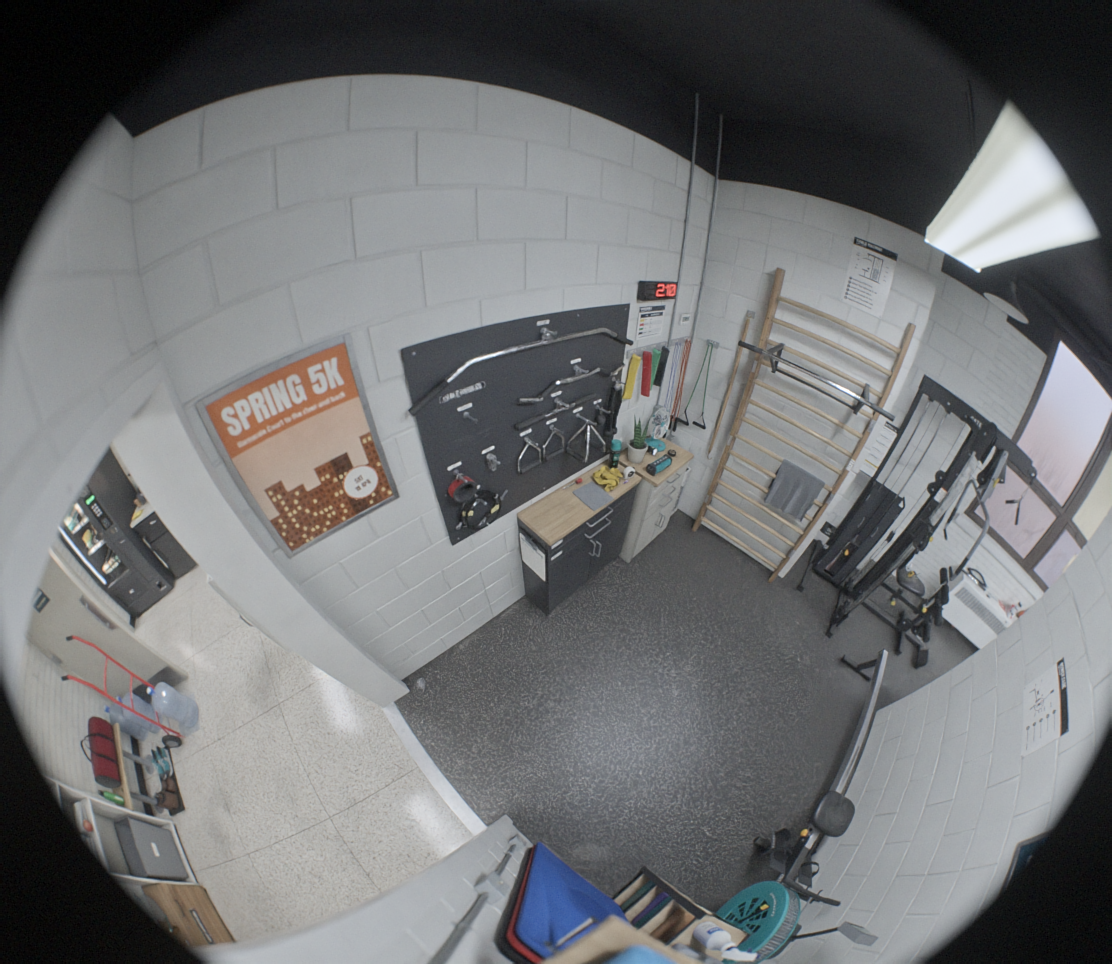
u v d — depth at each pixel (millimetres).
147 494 415
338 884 687
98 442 144
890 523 1791
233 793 862
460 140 608
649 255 1452
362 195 561
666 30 366
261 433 710
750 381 1950
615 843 1159
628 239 1299
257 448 718
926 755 703
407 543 1373
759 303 1747
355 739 1487
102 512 1001
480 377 1198
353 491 1050
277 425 740
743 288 1771
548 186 897
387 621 1509
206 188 235
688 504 3058
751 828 1113
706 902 773
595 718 1767
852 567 2177
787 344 1747
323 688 1695
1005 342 830
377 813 1153
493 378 1243
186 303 373
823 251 1248
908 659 1742
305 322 668
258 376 629
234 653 1675
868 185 782
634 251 1369
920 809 450
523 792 1399
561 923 351
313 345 716
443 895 296
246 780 989
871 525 2050
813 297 1458
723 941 260
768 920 377
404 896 225
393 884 808
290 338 659
